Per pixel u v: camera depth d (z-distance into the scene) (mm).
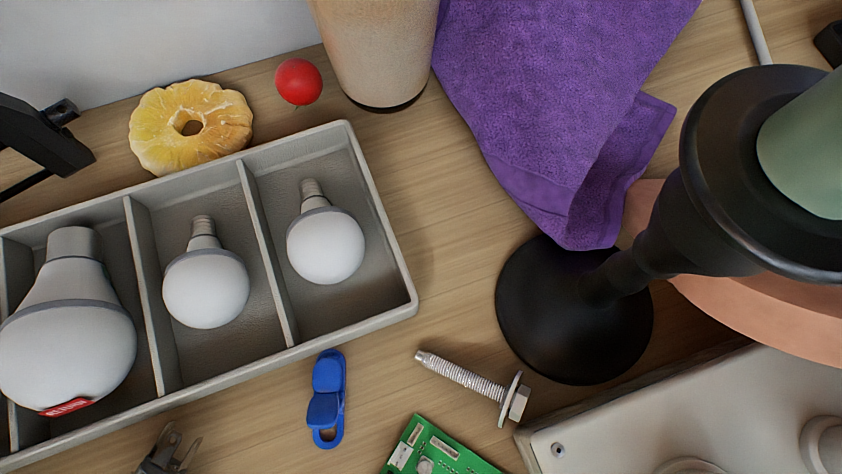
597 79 290
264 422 251
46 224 267
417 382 258
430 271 280
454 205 295
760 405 207
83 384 214
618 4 311
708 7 350
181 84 314
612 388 246
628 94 299
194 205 291
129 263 278
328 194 293
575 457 200
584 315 238
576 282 237
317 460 245
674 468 194
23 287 263
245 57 326
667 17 316
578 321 241
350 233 244
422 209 294
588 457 200
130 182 301
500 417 228
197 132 314
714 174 103
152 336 241
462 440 248
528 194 269
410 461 242
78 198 297
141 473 213
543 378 259
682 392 209
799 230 98
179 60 309
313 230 238
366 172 272
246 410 253
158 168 289
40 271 243
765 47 327
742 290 181
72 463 244
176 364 253
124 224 287
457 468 241
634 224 257
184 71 319
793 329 171
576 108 279
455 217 292
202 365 258
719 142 105
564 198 259
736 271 125
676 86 326
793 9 350
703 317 270
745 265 121
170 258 279
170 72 315
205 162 291
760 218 99
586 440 202
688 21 322
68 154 288
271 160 292
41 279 236
